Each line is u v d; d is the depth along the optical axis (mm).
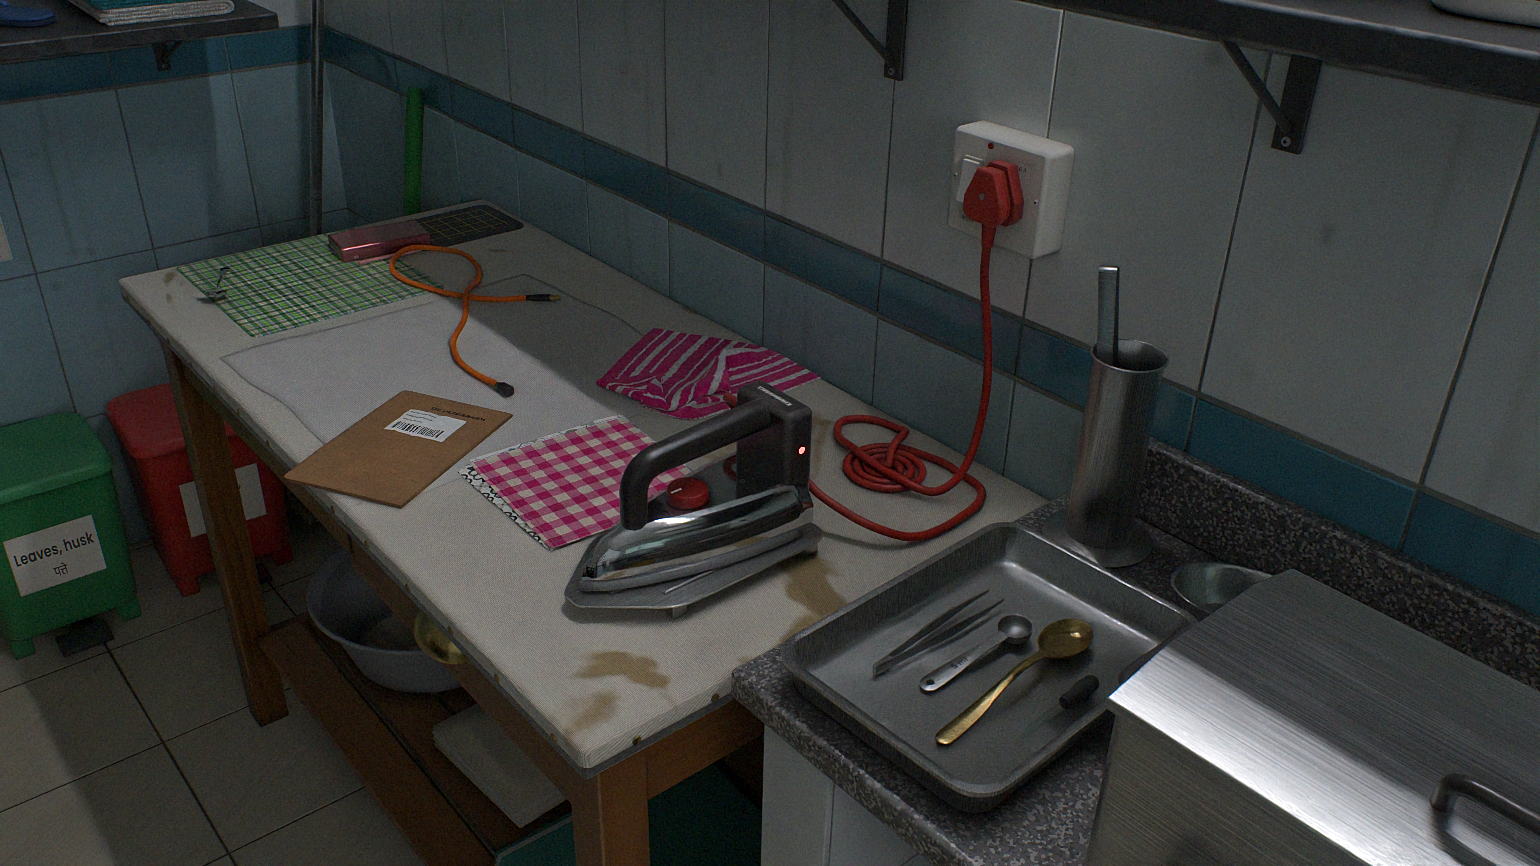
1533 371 902
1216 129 1035
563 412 1439
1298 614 764
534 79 1852
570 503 1265
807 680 933
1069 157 1148
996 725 942
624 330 1637
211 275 1765
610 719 998
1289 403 1060
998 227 1199
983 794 837
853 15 1215
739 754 1828
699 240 1654
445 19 2008
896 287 1389
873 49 1305
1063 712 956
